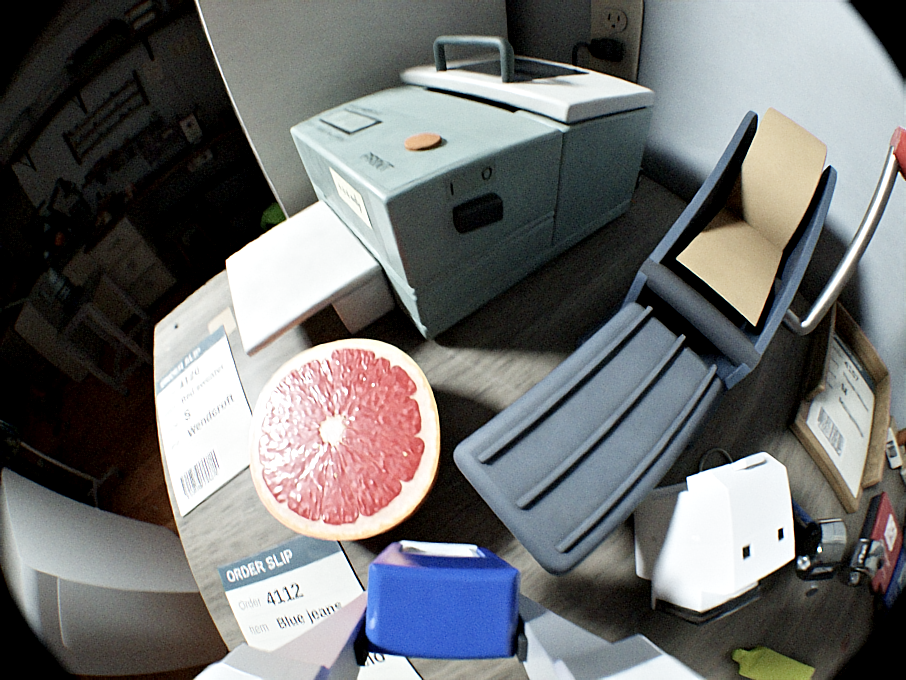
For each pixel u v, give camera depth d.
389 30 0.244
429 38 0.274
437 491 0.170
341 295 0.196
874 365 0.122
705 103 0.211
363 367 0.169
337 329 0.240
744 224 0.132
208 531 0.155
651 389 0.114
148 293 1.549
